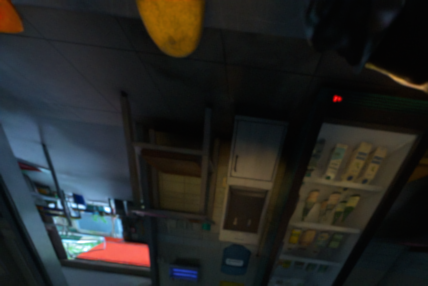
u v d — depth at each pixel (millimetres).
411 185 1221
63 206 1886
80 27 584
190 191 1329
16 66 777
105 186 3156
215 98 812
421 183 1211
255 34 540
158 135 1160
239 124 857
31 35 632
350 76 631
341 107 666
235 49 590
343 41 89
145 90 818
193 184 1302
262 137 878
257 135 875
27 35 634
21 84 883
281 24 117
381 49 100
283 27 118
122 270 5766
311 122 696
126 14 122
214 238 1515
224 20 119
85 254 6337
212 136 1125
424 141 703
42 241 1715
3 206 1415
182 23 97
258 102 802
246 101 806
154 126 1098
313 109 715
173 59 652
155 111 956
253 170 955
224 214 1092
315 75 643
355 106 662
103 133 1267
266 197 1037
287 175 1030
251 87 729
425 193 1241
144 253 6846
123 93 844
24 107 1075
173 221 1458
